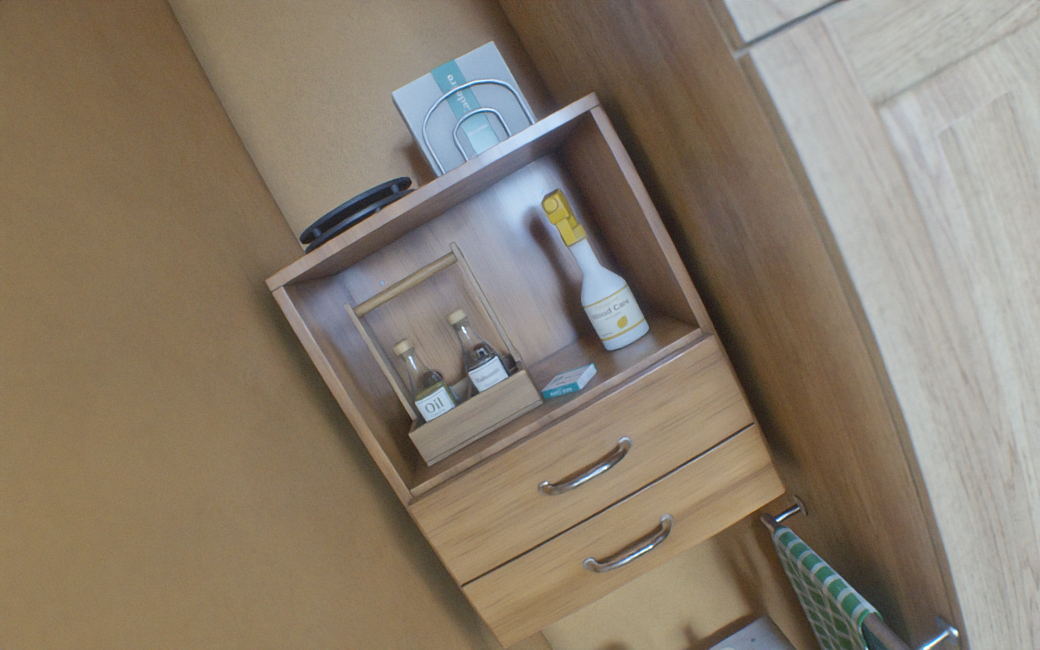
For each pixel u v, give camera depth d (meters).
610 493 0.706
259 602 0.386
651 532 0.717
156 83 0.674
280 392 0.602
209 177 0.706
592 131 0.694
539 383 0.854
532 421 0.713
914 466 0.434
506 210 0.947
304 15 0.895
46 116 0.411
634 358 0.729
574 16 0.635
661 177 0.665
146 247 0.483
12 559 0.224
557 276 0.968
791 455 0.730
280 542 0.454
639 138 0.663
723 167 0.502
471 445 0.751
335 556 0.526
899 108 0.388
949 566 0.443
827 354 0.494
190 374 0.456
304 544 0.487
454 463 0.719
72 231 0.388
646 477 0.706
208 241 0.615
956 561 0.442
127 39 0.641
